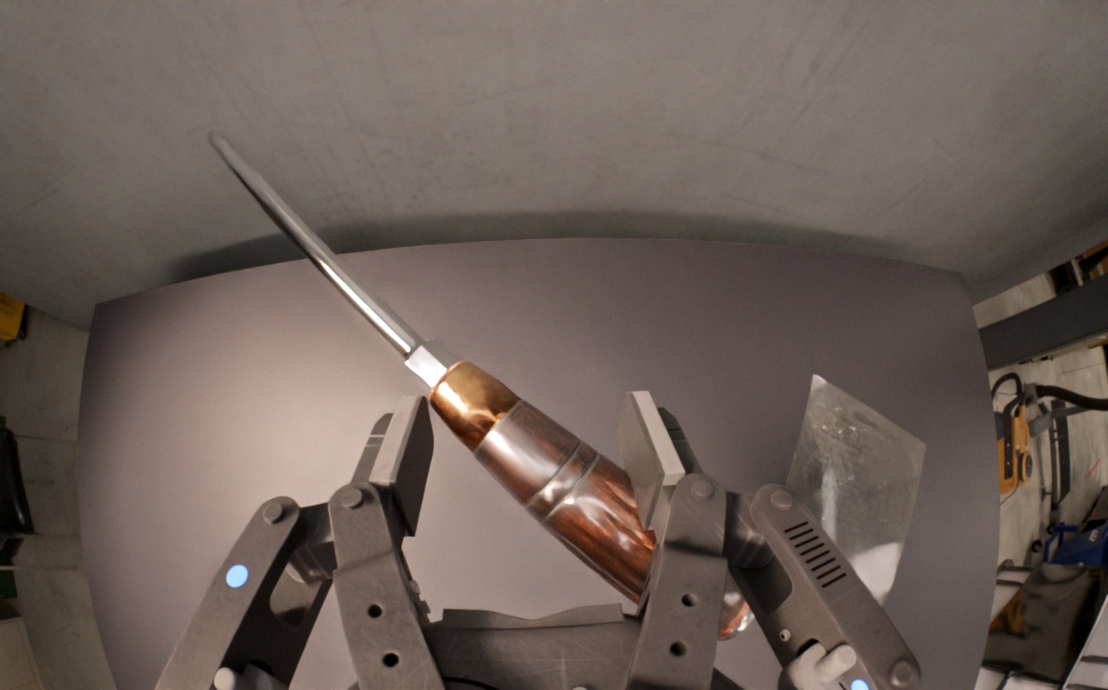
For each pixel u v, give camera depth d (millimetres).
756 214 696
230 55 267
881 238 735
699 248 480
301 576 72
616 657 51
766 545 77
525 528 385
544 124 484
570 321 441
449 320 430
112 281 638
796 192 613
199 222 549
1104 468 1503
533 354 429
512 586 369
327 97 379
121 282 658
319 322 416
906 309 501
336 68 340
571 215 711
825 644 52
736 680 353
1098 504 1211
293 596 70
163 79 247
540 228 751
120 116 256
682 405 429
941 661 355
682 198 658
